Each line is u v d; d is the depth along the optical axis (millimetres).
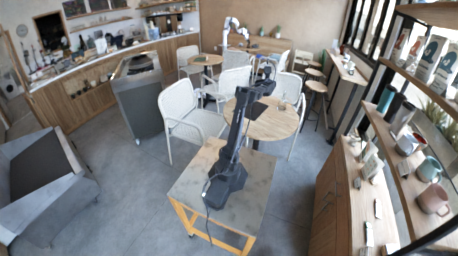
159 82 1615
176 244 1079
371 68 1374
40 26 3031
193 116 1646
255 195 726
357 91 1664
